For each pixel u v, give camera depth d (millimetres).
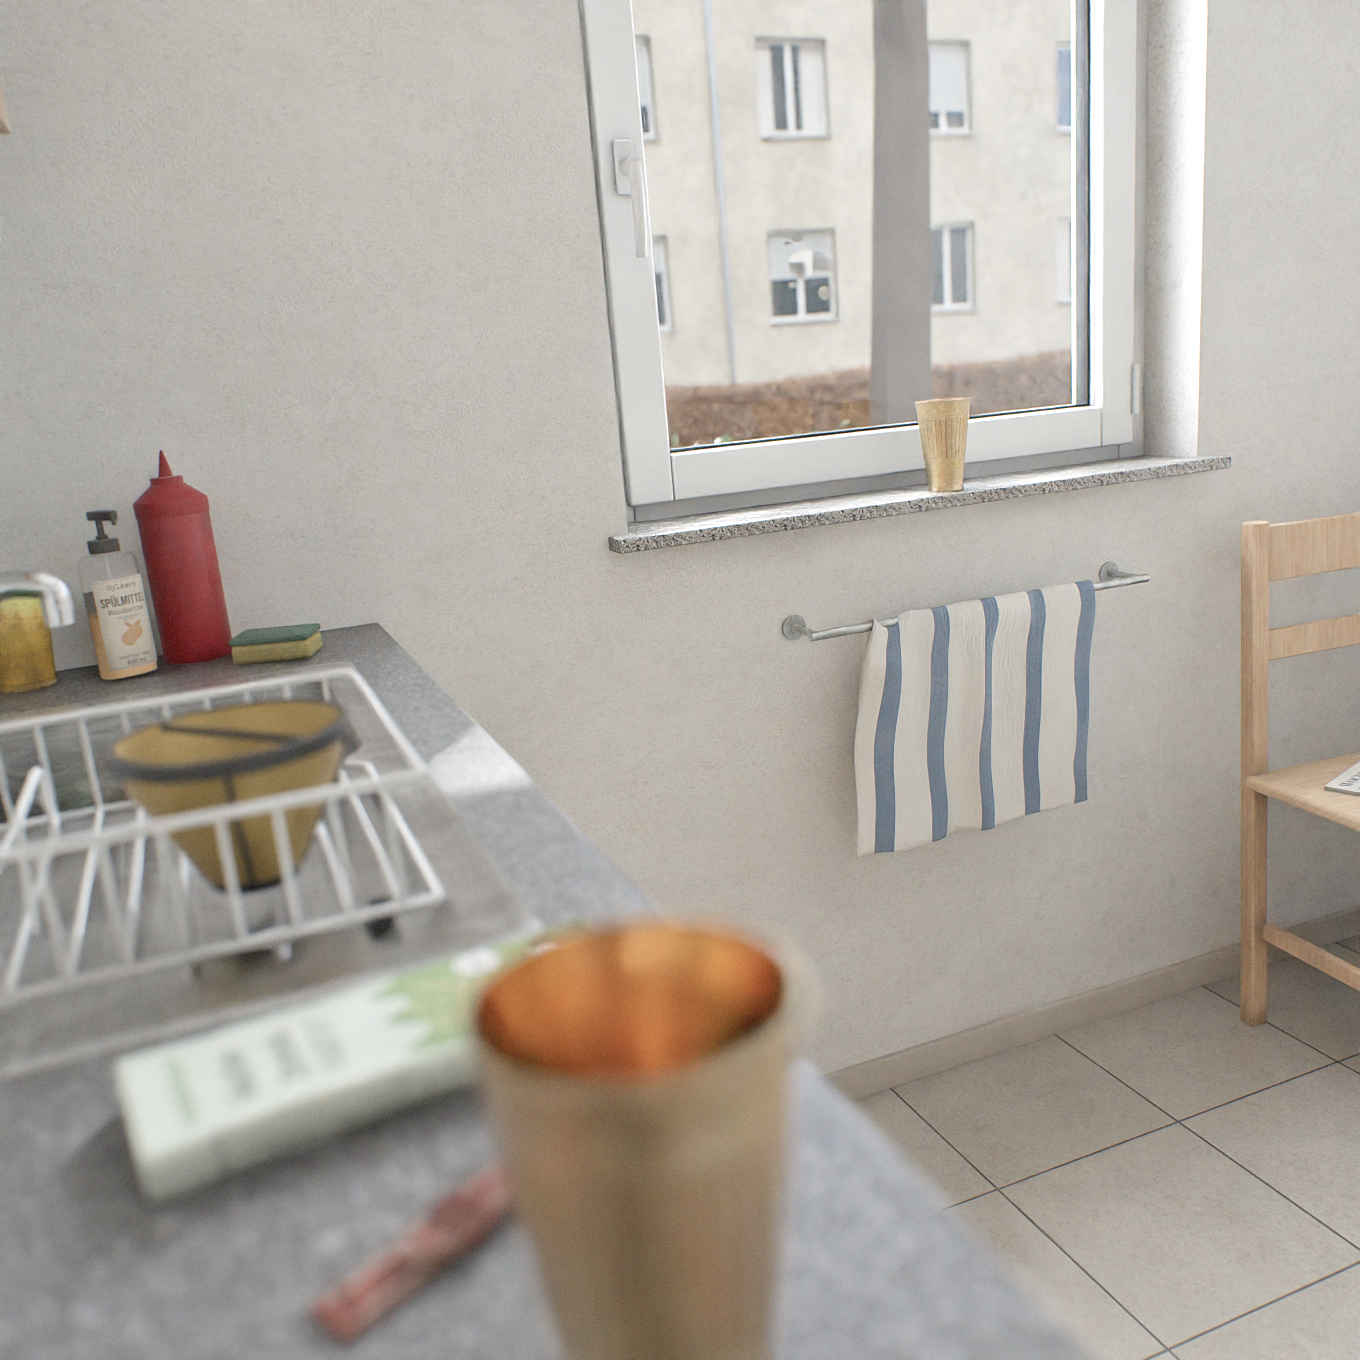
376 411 1506
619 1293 277
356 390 1492
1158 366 2050
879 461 1897
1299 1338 1454
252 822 654
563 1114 261
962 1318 361
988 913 2038
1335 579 2182
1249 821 2026
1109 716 2049
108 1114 505
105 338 1380
